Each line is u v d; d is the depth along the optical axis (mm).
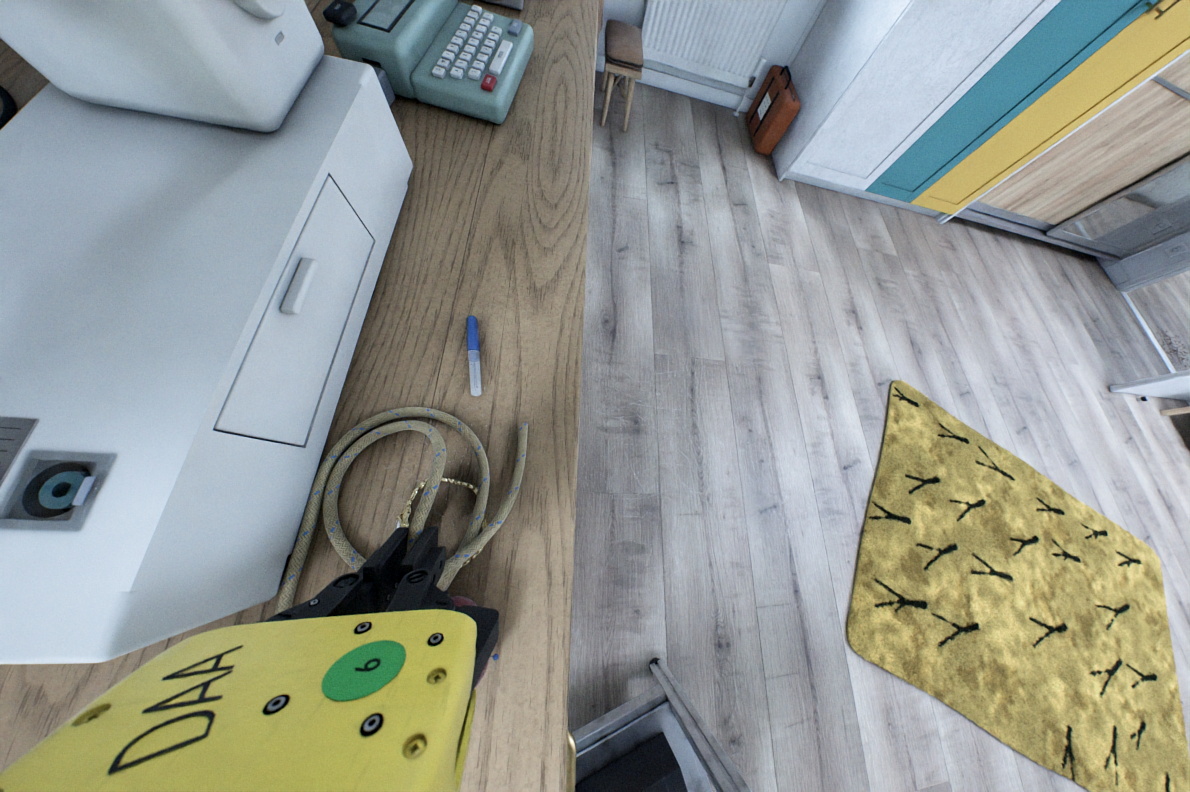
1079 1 1037
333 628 101
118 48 143
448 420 231
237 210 169
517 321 279
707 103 1843
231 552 150
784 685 892
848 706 908
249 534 159
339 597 123
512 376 261
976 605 1100
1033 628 1117
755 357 1273
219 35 148
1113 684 1111
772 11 1432
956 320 1658
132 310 142
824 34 1456
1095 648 1145
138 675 79
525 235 313
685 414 1119
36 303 134
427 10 325
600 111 1598
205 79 157
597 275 1241
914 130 1454
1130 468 1574
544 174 346
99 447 123
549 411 258
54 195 150
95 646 104
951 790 887
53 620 104
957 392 1468
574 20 469
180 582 128
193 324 146
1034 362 1691
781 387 1251
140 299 144
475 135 344
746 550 1002
